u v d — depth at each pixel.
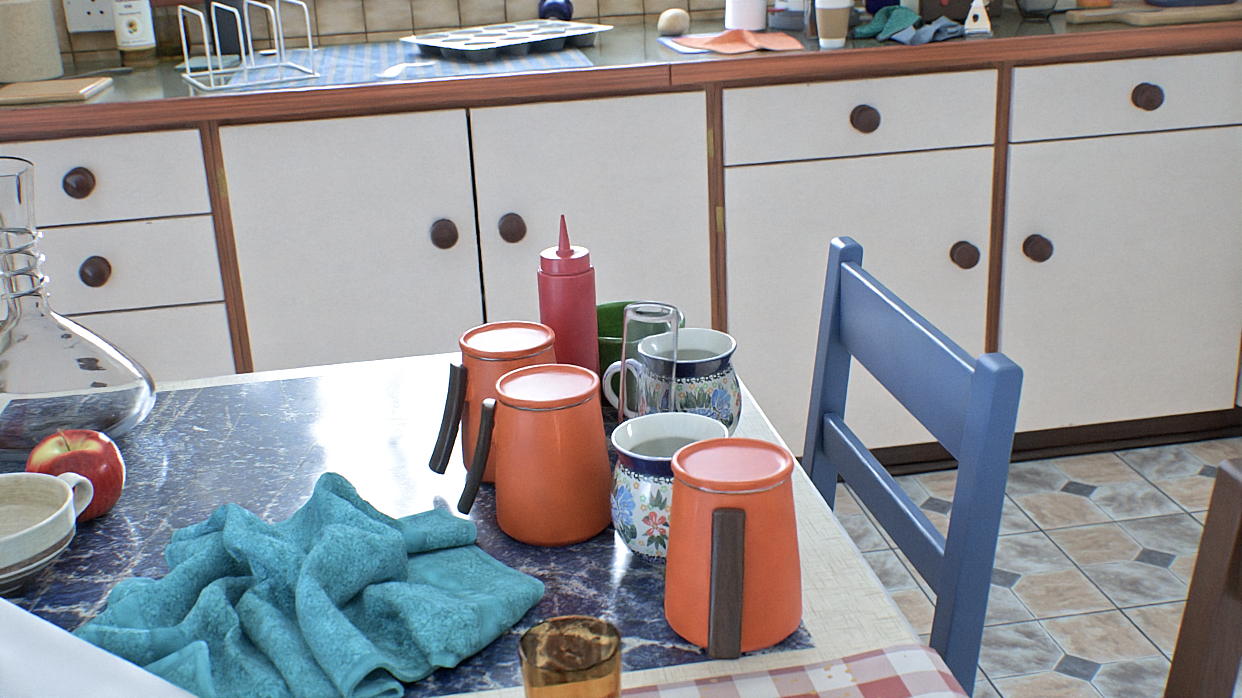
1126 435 3.002
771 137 2.591
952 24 2.609
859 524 2.728
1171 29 2.615
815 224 2.662
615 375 1.331
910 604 2.438
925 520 1.163
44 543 1.039
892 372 1.226
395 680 0.912
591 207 2.581
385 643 0.972
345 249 2.533
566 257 1.261
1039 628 2.346
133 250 2.473
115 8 2.681
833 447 1.364
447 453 1.204
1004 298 2.778
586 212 2.582
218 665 0.944
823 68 2.533
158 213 2.459
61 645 0.894
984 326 2.791
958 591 1.074
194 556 1.005
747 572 0.923
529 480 1.084
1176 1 2.703
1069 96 2.659
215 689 0.926
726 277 2.681
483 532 1.135
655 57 2.555
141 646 0.917
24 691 0.806
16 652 0.875
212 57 2.781
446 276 2.580
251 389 1.467
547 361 1.197
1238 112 2.725
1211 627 0.859
